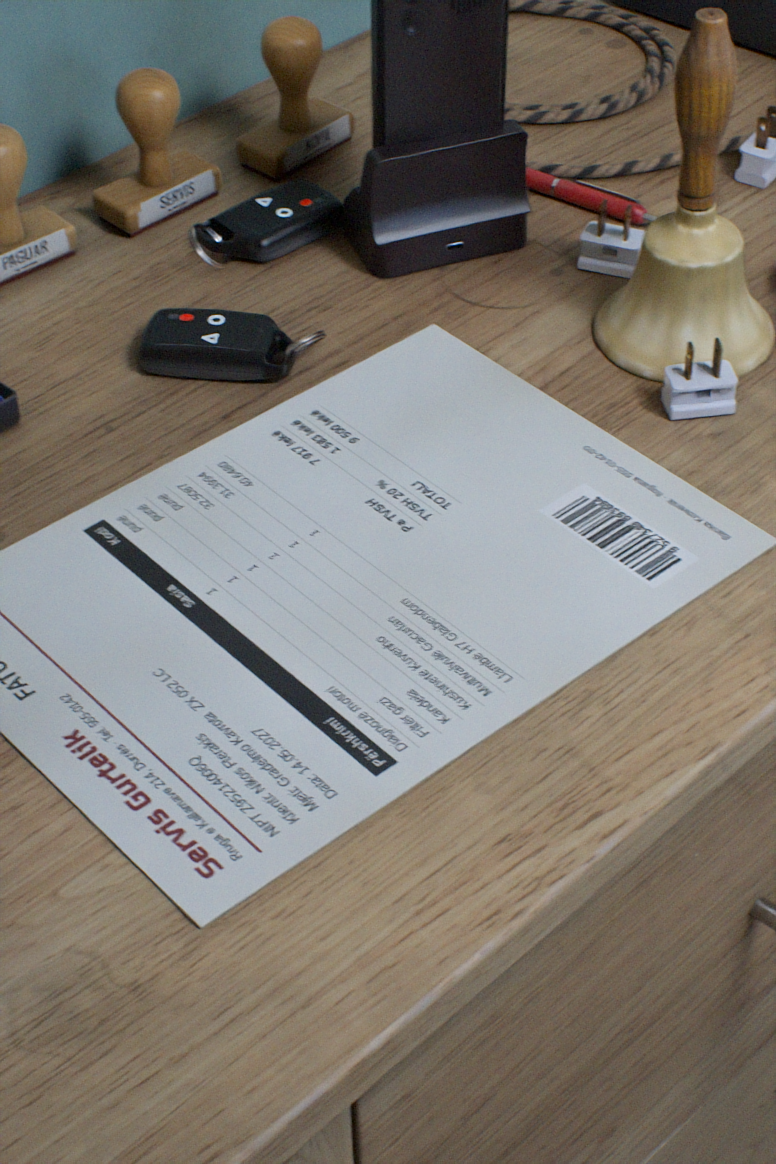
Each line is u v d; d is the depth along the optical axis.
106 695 0.760
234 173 1.044
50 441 0.879
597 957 0.774
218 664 0.771
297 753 0.736
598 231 0.957
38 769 0.733
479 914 0.681
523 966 0.727
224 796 0.721
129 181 1.008
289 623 0.788
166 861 0.699
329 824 0.710
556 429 0.876
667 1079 0.904
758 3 1.107
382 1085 0.688
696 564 0.808
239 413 0.891
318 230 0.989
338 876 0.694
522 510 0.836
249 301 0.956
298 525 0.832
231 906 0.684
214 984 0.661
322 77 1.119
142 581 0.808
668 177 1.032
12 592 0.805
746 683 0.759
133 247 0.994
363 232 0.966
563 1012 0.776
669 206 1.011
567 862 0.697
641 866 0.762
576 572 0.806
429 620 0.787
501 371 0.908
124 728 0.747
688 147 0.857
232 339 0.907
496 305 0.949
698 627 0.783
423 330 0.934
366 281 0.967
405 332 0.935
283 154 1.027
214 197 1.027
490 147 0.946
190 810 0.716
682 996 0.865
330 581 0.805
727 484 0.847
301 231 0.981
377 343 0.929
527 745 0.738
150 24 1.044
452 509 0.837
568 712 0.750
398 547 0.820
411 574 0.808
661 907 0.797
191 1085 0.633
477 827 0.709
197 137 1.072
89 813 0.716
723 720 0.745
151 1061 0.640
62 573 0.813
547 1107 0.812
